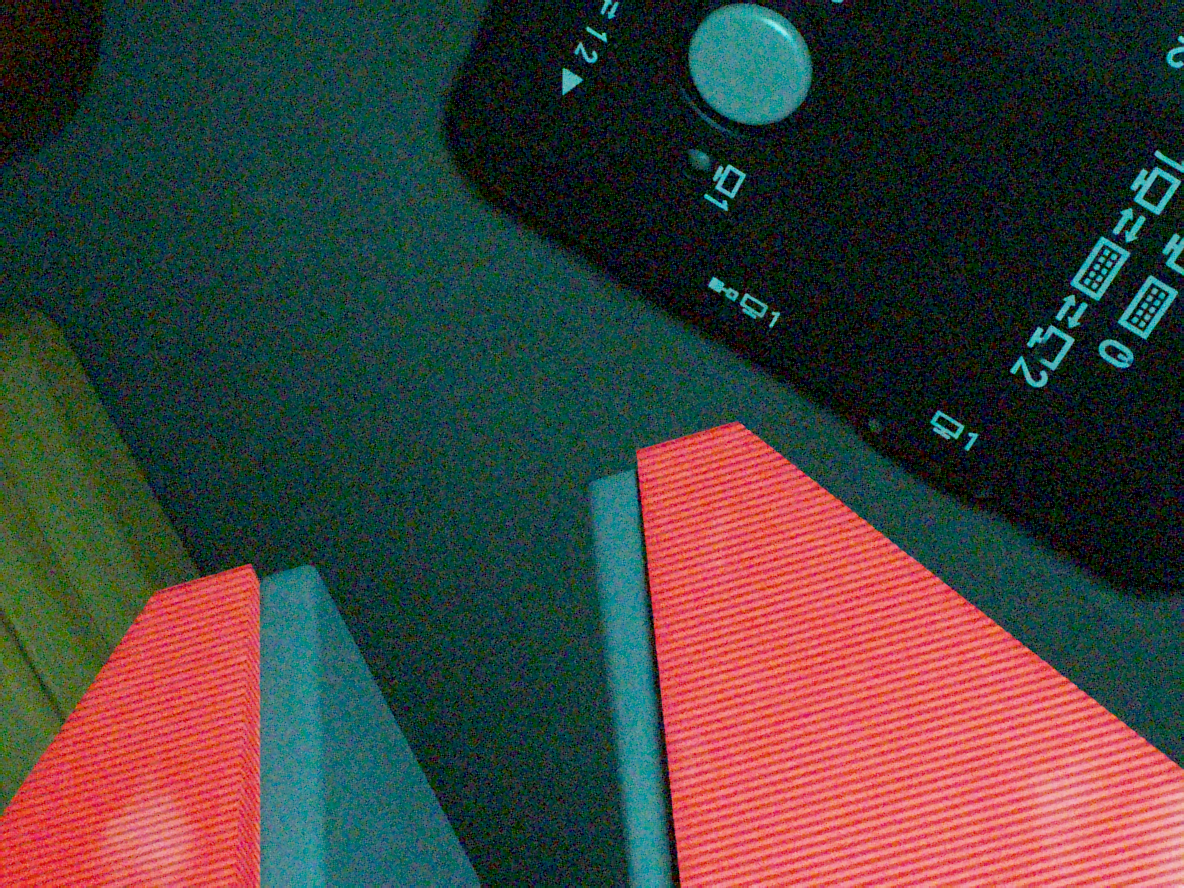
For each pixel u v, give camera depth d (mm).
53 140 402
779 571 100
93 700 106
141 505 420
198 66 389
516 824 433
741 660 97
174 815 100
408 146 384
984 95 323
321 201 393
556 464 400
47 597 395
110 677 106
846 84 328
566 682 417
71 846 101
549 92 341
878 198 333
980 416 342
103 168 402
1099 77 318
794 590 99
